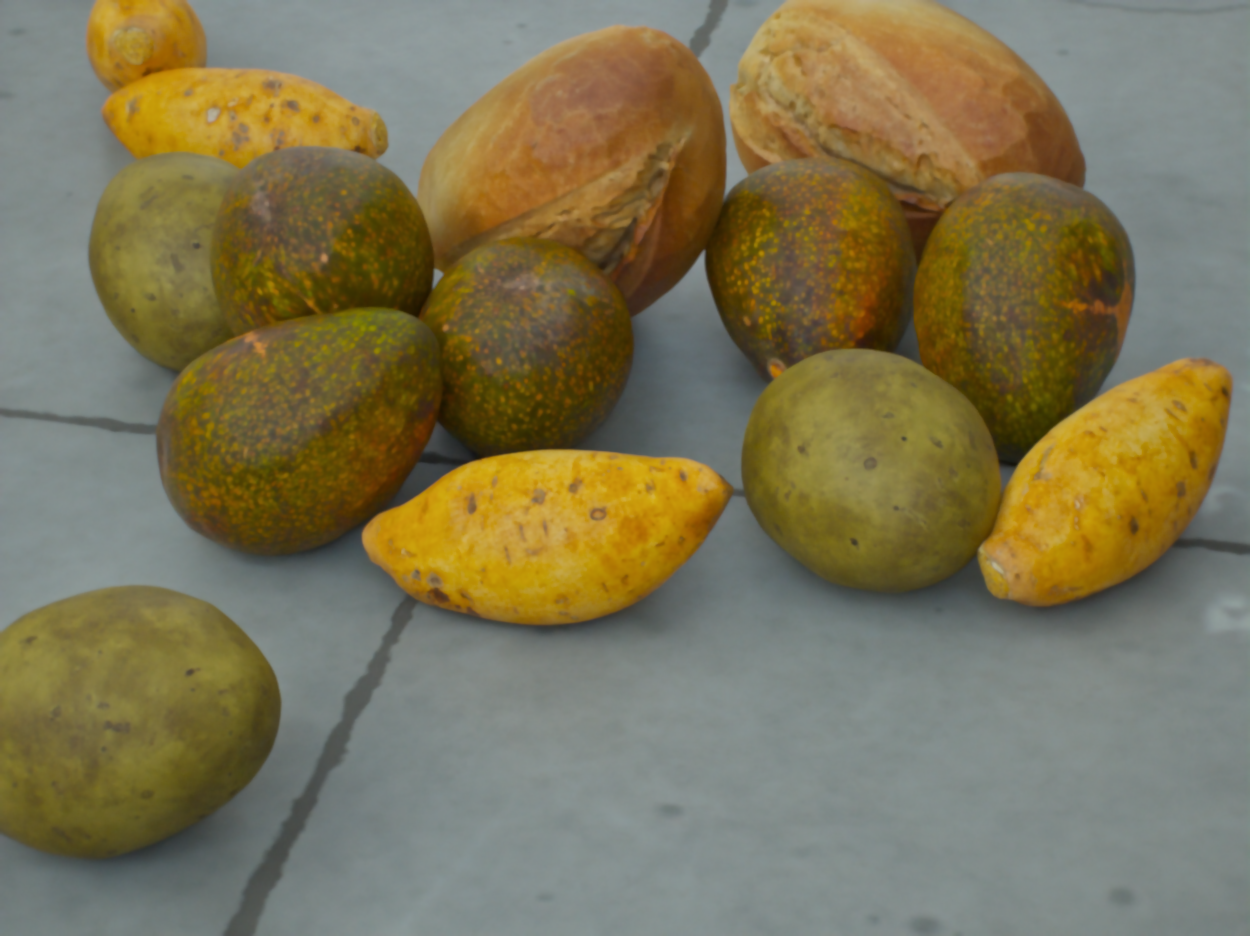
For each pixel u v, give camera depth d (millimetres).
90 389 1025
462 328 922
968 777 830
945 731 848
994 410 947
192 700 768
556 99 954
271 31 1282
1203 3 1284
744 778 832
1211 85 1213
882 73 1038
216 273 952
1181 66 1229
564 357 921
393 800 828
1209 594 903
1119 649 880
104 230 1004
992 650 881
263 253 934
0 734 771
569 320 921
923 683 868
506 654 886
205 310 987
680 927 779
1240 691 861
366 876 800
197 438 897
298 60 1255
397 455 909
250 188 942
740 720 855
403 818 821
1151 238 1100
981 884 791
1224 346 1031
